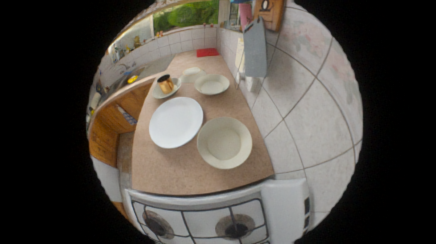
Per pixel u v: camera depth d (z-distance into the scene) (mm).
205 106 448
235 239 135
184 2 306
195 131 353
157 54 825
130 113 817
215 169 304
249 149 313
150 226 94
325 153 106
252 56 232
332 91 81
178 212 189
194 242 103
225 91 514
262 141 369
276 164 289
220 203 226
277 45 178
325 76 87
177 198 232
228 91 516
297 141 193
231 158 323
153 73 648
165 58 863
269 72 256
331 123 95
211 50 922
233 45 474
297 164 190
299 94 168
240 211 211
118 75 687
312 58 100
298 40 108
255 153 341
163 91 462
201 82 525
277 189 181
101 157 404
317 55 84
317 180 112
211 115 422
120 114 747
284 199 148
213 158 310
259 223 177
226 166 281
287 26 108
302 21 58
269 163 320
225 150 338
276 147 287
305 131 166
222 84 539
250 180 287
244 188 279
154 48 731
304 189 112
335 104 80
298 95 172
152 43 656
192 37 807
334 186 54
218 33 755
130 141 1108
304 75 138
